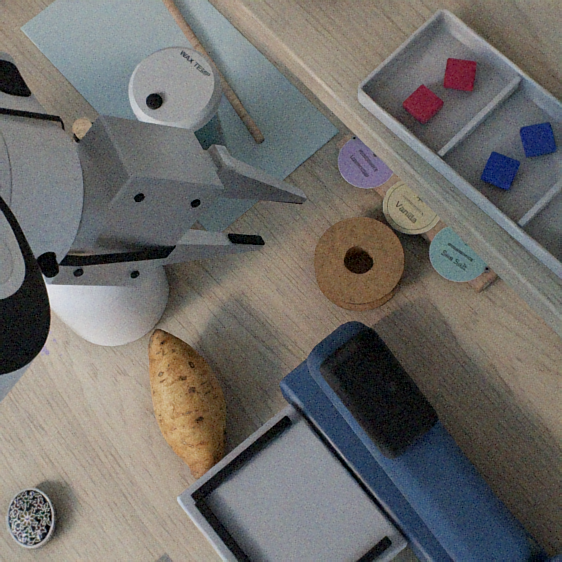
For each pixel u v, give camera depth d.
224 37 0.975
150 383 0.847
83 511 0.856
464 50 0.530
